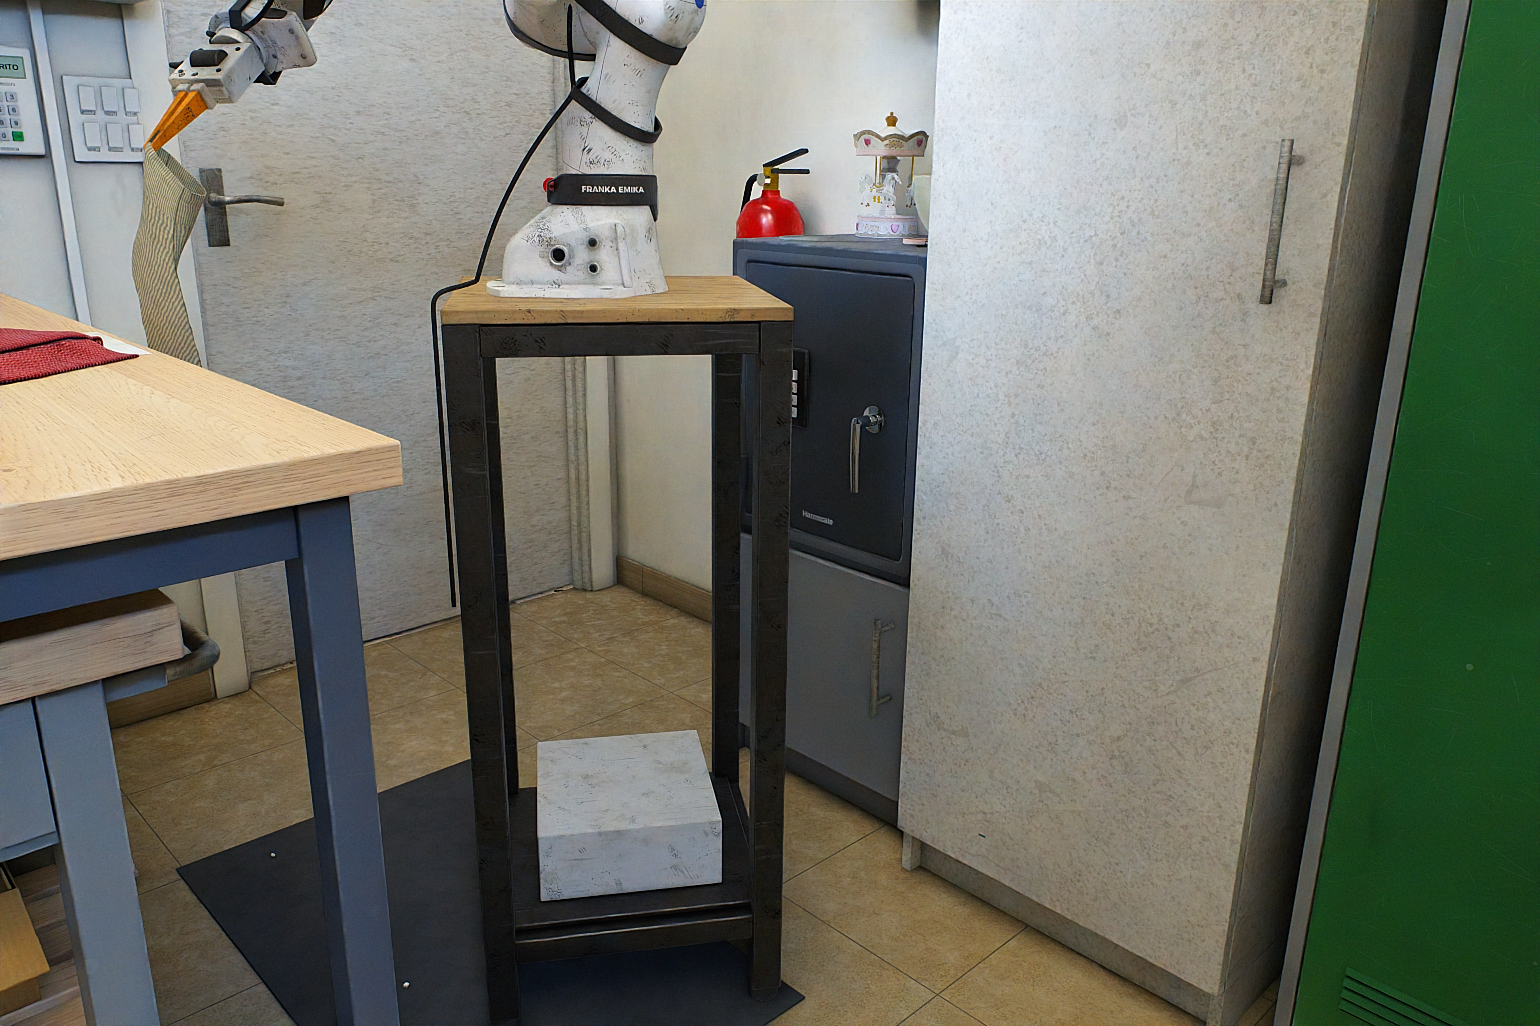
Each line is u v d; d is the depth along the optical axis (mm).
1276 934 1586
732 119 2483
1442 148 1136
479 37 2580
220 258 2301
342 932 943
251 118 2285
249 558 823
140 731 2283
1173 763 1453
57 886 1126
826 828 1985
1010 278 1490
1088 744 1541
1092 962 1658
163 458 787
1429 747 1254
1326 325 1237
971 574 1631
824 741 2017
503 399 2827
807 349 1881
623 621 2871
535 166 2749
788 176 2396
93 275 2102
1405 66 1230
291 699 2429
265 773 2134
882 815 2012
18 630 800
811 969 1635
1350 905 1352
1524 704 1178
